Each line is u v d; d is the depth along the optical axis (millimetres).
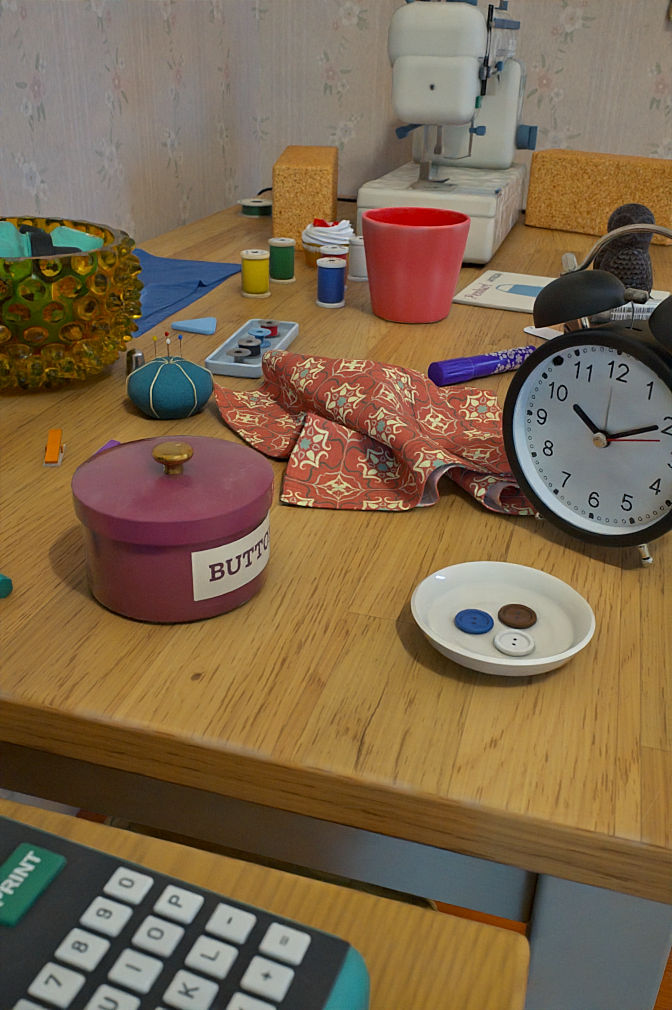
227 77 1445
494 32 1076
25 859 236
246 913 225
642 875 331
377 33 1489
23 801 1145
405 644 425
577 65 1429
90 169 1109
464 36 1006
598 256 756
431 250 847
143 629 429
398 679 401
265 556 455
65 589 458
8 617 435
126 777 477
